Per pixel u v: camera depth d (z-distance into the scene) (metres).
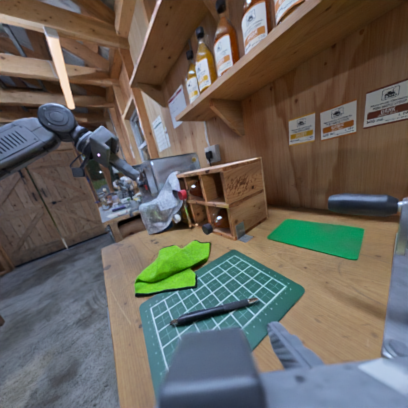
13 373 1.063
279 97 0.499
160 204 0.579
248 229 0.455
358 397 0.054
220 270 0.319
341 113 0.400
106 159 0.395
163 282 0.321
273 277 0.272
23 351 1.207
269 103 0.528
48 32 1.070
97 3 1.238
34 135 0.338
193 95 0.634
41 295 1.874
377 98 0.347
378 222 0.367
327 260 0.287
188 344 0.063
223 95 0.520
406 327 0.163
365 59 0.343
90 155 0.409
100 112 2.781
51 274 2.341
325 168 0.464
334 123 0.416
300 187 0.537
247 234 0.446
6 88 1.717
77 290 1.816
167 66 0.847
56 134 0.369
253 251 0.362
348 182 0.433
